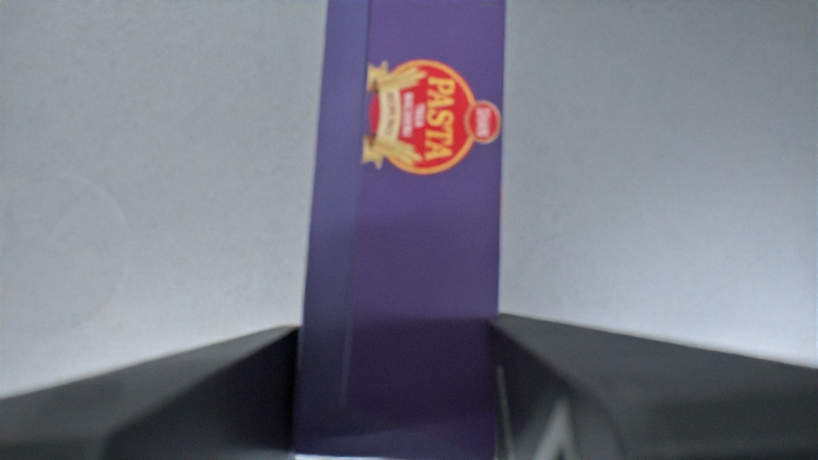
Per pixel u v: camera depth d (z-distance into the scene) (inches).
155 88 10.33
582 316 9.95
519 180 10.31
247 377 3.53
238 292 9.78
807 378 2.06
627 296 10.04
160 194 10.01
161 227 9.92
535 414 3.06
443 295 4.78
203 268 9.83
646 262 10.15
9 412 2.30
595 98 10.63
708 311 10.05
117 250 9.82
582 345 3.12
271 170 10.16
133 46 10.44
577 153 10.44
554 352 2.95
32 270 9.71
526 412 3.31
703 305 10.07
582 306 9.98
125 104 10.26
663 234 10.25
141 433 2.14
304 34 10.61
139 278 9.76
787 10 11.09
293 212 10.05
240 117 10.30
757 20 11.03
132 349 9.56
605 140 10.50
